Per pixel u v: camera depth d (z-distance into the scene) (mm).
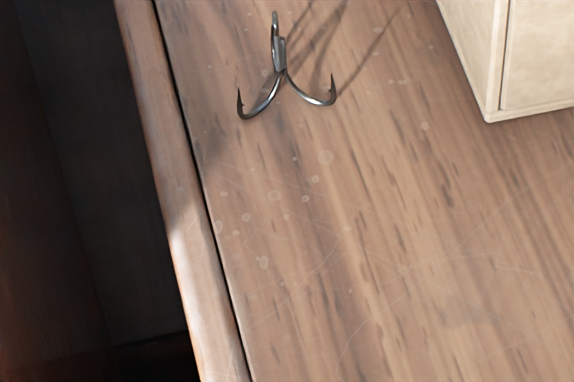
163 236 1037
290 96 381
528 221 346
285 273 343
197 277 345
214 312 337
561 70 355
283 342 330
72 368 633
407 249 344
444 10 392
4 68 624
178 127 378
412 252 343
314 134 371
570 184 352
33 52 864
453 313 331
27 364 450
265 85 384
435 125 369
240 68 390
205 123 377
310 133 372
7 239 475
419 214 351
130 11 409
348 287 338
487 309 330
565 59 352
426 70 382
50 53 867
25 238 543
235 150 370
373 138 368
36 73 878
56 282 652
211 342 332
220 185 363
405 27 394
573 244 340
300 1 405
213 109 380
